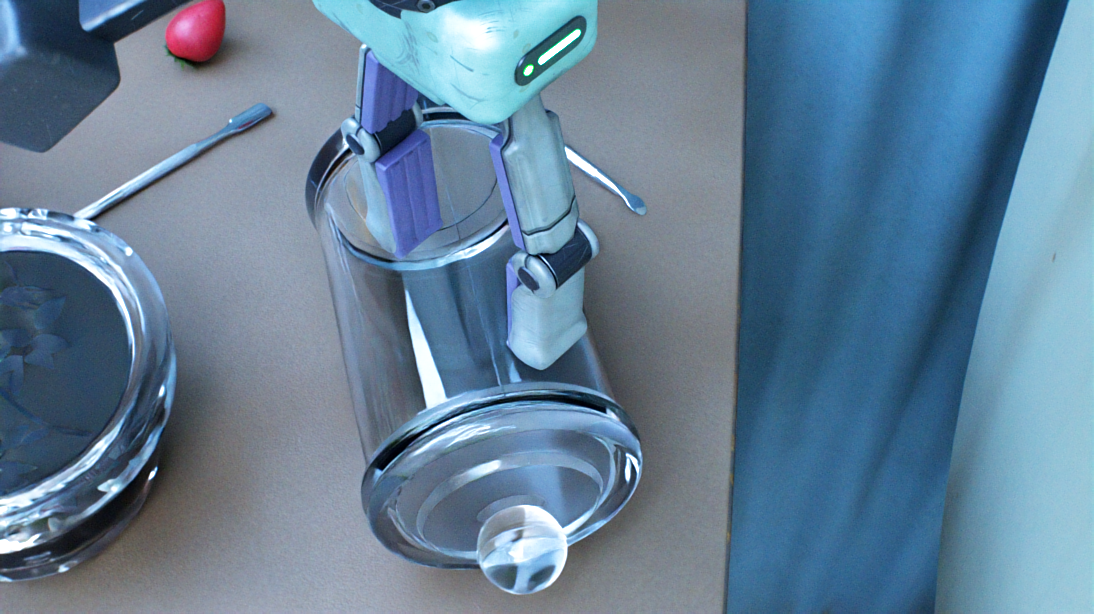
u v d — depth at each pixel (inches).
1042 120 20.90
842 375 35.70
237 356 19.77
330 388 19.51
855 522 40.65
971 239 30.98
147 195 21.48
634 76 23.28
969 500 22.84
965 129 28.06
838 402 36.50
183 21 22.42
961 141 28.33
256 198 21.49
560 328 13.63
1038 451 19.00
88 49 9.27
